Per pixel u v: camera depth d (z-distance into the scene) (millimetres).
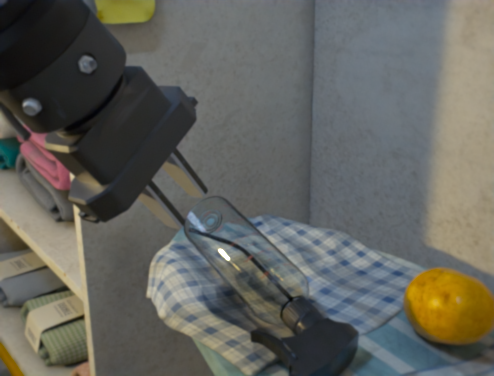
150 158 560
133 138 551
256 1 1018
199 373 1173
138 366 1099
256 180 1117
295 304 729
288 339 698
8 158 1466
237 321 784
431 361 720
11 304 1627
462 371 704
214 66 1012
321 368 672
